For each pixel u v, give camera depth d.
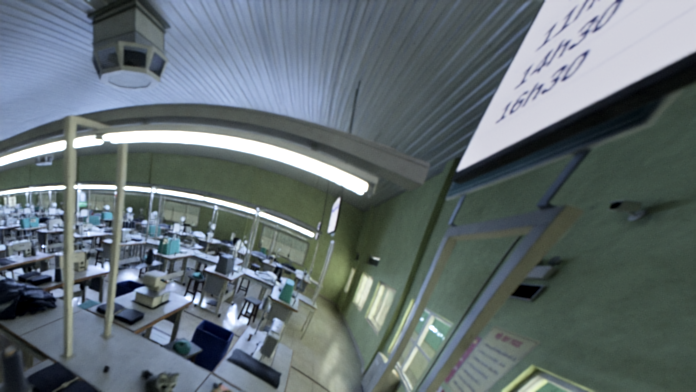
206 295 4.772
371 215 2.818
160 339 3.270
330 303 6.784
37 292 2.136
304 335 3.862
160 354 1.684
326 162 0.282
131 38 0.768
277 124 0.315
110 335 1.840
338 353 3.500
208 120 0.497
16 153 1.242
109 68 1.225
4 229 7.392
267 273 3.775
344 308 5.577
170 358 1.653
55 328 1.913
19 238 6.884
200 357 2.676
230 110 0.393
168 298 2.367
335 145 0.212
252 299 3.681
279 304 2.996
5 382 0.860
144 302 2.263
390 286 2.191
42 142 1.032
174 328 2.814
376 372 2.173
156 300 2.220
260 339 1.960
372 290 3.187
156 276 2.144
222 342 2.397
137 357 1.648
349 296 5.194
